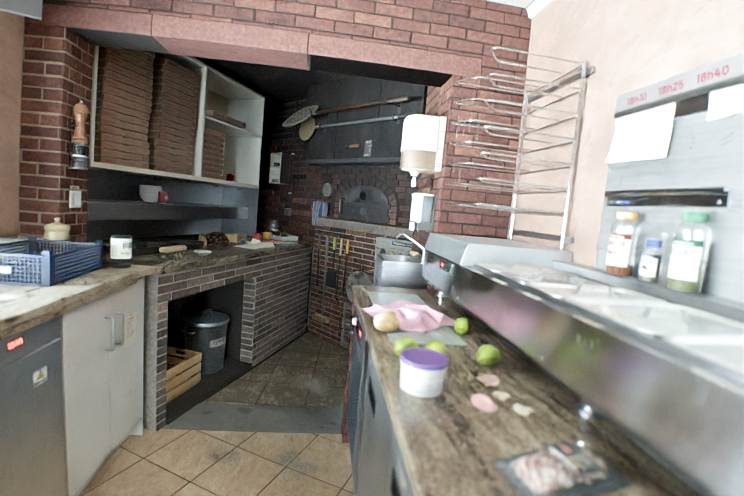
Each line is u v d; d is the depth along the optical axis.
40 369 1.150
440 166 2.018
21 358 1.069
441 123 1.994
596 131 1.421
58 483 1.255
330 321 3.543
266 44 1.812
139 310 1.825
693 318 0.798
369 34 1.873
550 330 0.851
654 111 1.143
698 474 0.484
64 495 1.290
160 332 1.938
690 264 0.925
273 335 3.159
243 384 2.592
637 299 0.973
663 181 1.108
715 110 0.945
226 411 2.239
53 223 1.697
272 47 1.817
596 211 1.394
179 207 2.798
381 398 1.044
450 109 1.964
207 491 1.606
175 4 1.747
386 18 1.876
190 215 2.920
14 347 1.042
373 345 1.118
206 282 2.255
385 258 2.367
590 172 1.441
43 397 1.169
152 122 2.459
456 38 1.934
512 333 1.019
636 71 1.237
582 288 1.061
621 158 1.246
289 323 3.437
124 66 2.242
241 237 3.182
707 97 0.970
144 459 1.755
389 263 2.094
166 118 2.490
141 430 1.923
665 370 0.553
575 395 0.804
